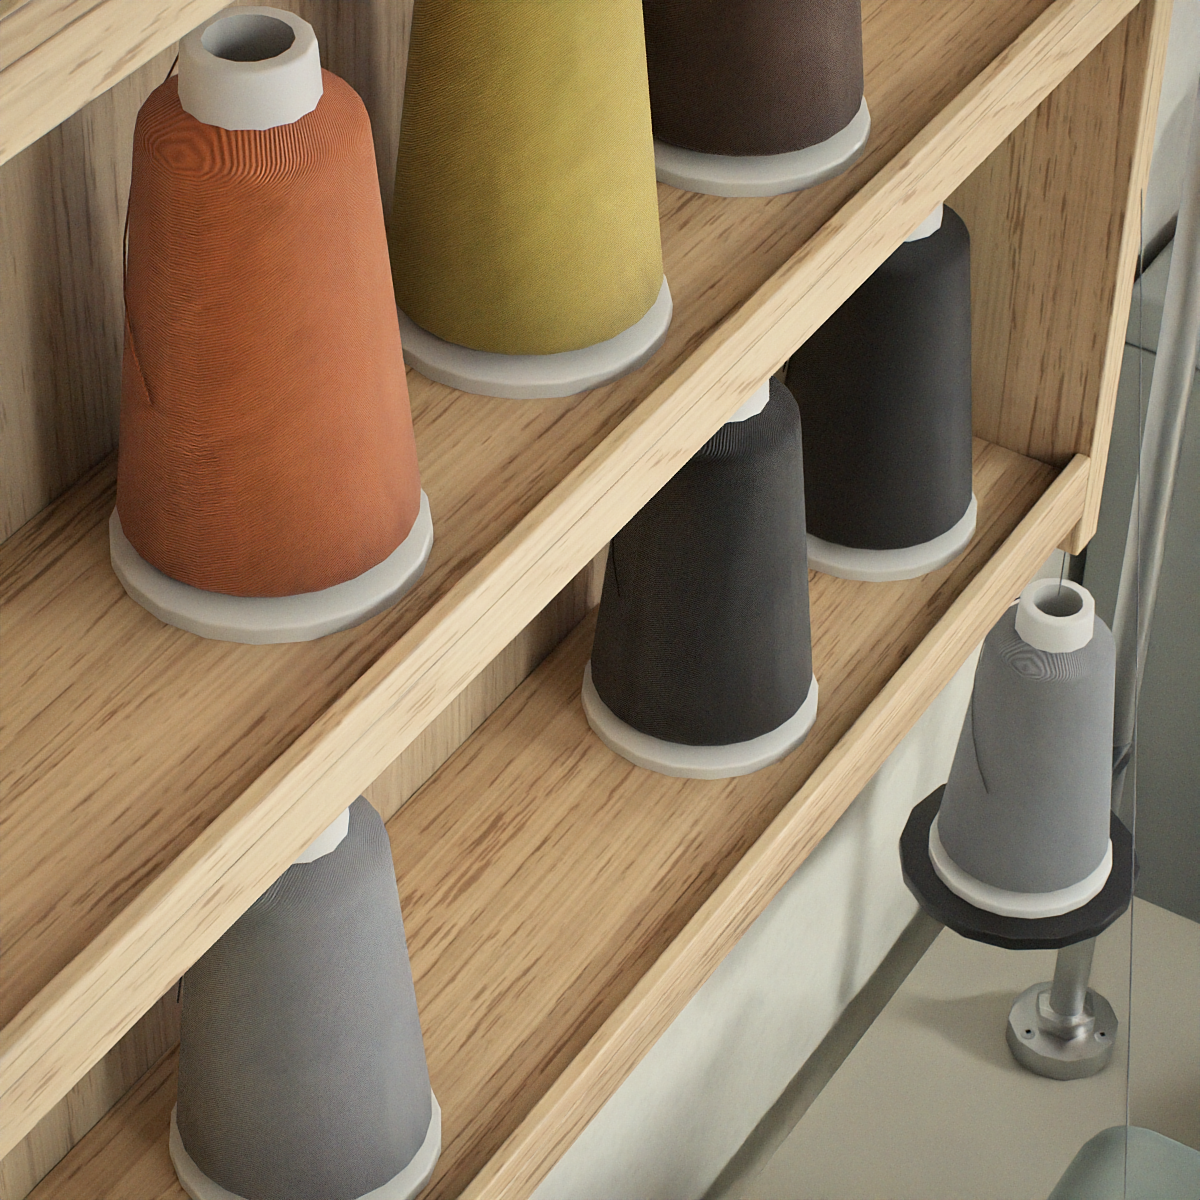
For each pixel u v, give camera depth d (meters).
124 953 0.552
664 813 0.849
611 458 0.655
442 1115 0.769
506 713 0.877
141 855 0.577
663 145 0.749
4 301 0.614
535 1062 0.782
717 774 0.858
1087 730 1.064
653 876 0.831
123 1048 0.763
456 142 0.655
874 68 0.789
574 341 0.678
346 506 0.612
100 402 0.656
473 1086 0.776
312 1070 0.710
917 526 0.916
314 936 0.689
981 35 0.802
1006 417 0.966
